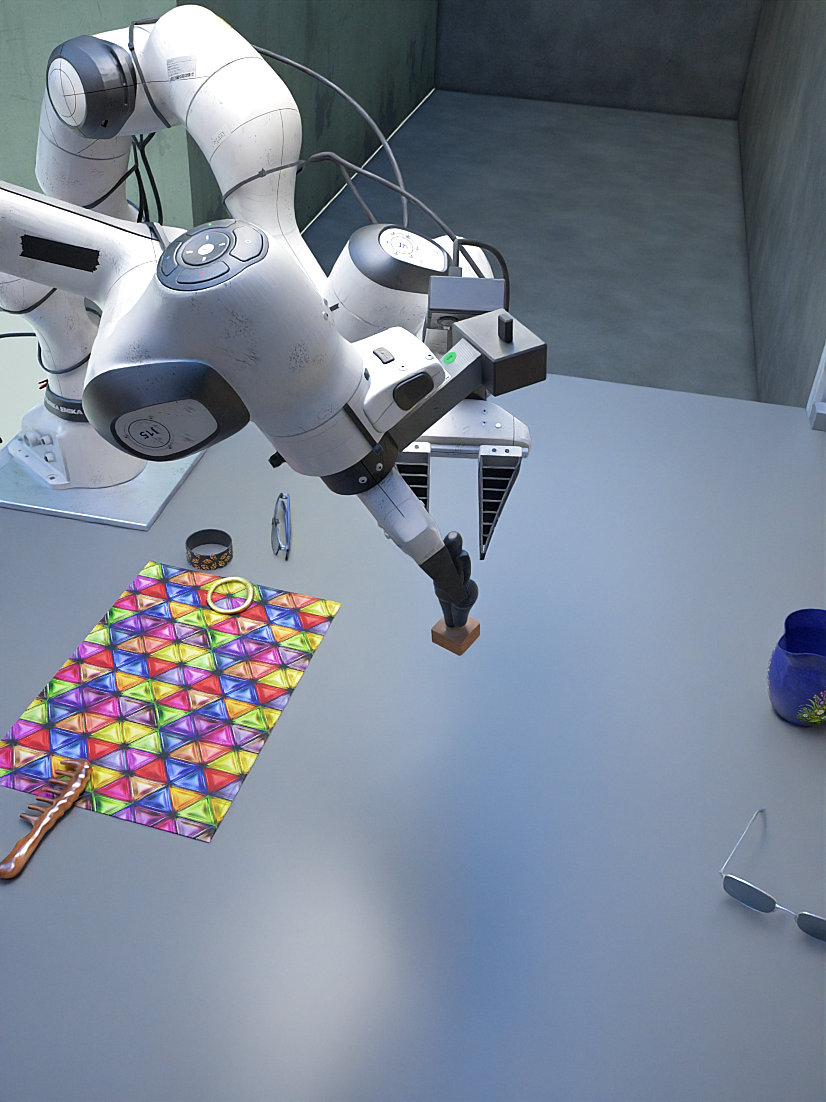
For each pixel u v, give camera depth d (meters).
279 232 1.165
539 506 1.645
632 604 1.460
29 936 1.011
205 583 1.453
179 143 3.317
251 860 1.092
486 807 1.162
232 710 1.261
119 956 0.999
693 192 5.291
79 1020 0.947
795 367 2.895
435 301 0.924
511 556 1.537
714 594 1.486
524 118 6.285
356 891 1.068
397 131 5.938
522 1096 0.910
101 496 1.593
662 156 5.776
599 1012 0.975
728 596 1.484
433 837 1.126
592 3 6.288
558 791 1.185
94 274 0.767
